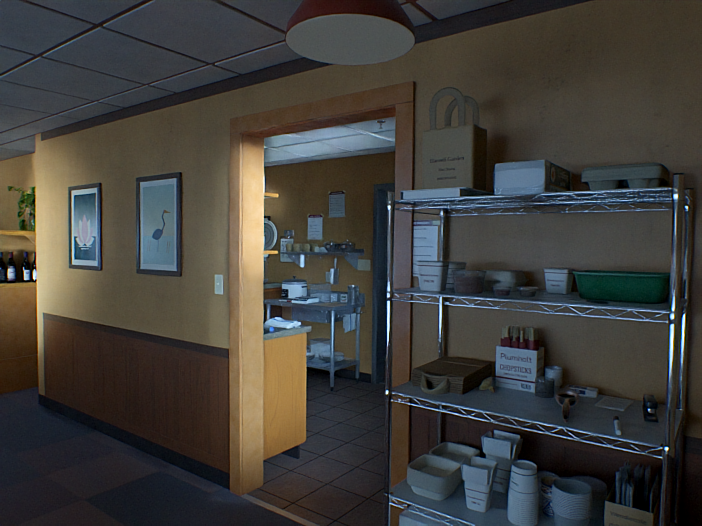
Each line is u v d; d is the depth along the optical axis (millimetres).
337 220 5707
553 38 1904
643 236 1746
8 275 4957
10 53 2561
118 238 3731
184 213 3256
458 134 1845
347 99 2452
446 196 1731
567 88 1880
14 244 5159
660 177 1442
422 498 1840
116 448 3649
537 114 1947
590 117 1836
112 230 3778
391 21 1214
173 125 3305
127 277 3671
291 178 6101
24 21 2187
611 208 1804
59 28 2263
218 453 3117
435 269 1831
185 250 3259
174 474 3253
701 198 1644
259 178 3027
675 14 1670
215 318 3099
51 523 2644
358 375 5505
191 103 3189
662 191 1392
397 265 2311
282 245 6156
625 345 1787
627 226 1775
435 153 1902
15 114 3801
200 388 3204
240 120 2899
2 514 2717
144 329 3558
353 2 1181
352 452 3646
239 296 2941
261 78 2812
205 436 3187
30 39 2385
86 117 3894
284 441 3407
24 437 3815
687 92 1658
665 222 1706
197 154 3165
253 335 3026
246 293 2973
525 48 1967
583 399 1765
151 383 3525
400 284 2304
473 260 2116
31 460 3412
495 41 2036
